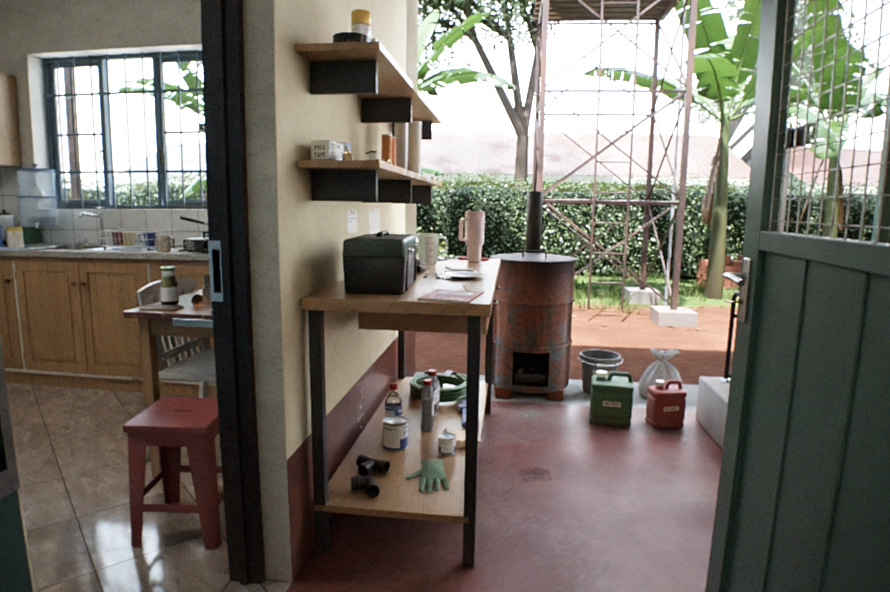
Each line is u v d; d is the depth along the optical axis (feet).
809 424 3.358
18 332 11.396
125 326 11.056
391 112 7.671
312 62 5.694
